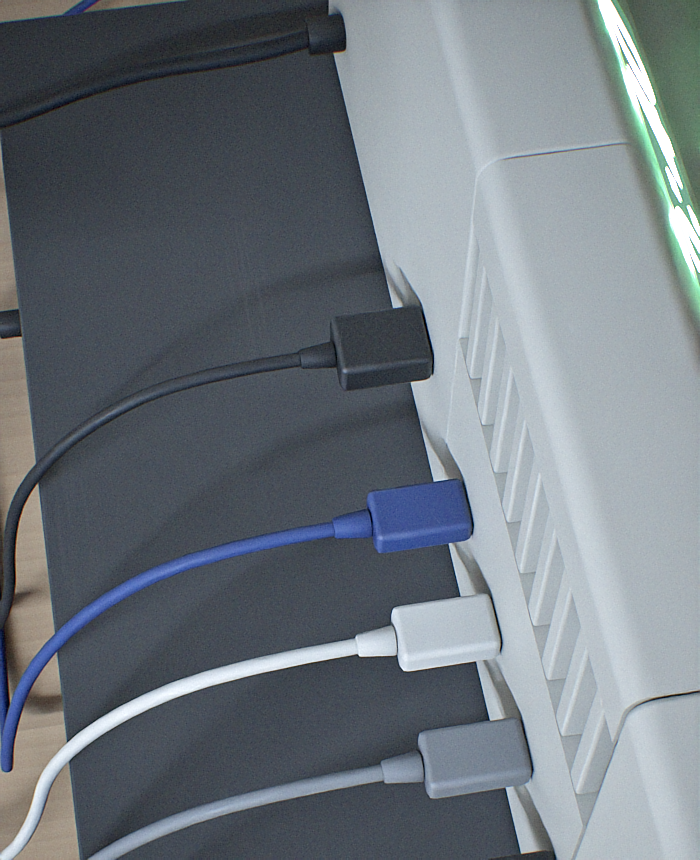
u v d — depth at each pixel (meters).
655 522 0.354
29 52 0.618
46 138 0.599
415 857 0.479
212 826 0.483
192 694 0.501
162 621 0.512
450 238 0.447
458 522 0.471
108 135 0.600
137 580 0.478
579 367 0.372
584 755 0.380
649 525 0.354
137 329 0.561
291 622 0.512
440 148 0.442
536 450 0.383
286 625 0.512
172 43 0.620
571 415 0.367
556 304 0.380
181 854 0.479
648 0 0.548
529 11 0.421
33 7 0.777
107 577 0.519
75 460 0.538
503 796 0.487
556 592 0.402
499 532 0.439
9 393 0.680
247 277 0.571
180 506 0.531
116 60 0.616
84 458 0.538
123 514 0.529
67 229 0.580
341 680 0.503
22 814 0.599
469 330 0.453
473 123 0.407
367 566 0.521
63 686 0.502
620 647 0.343
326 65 0.615
